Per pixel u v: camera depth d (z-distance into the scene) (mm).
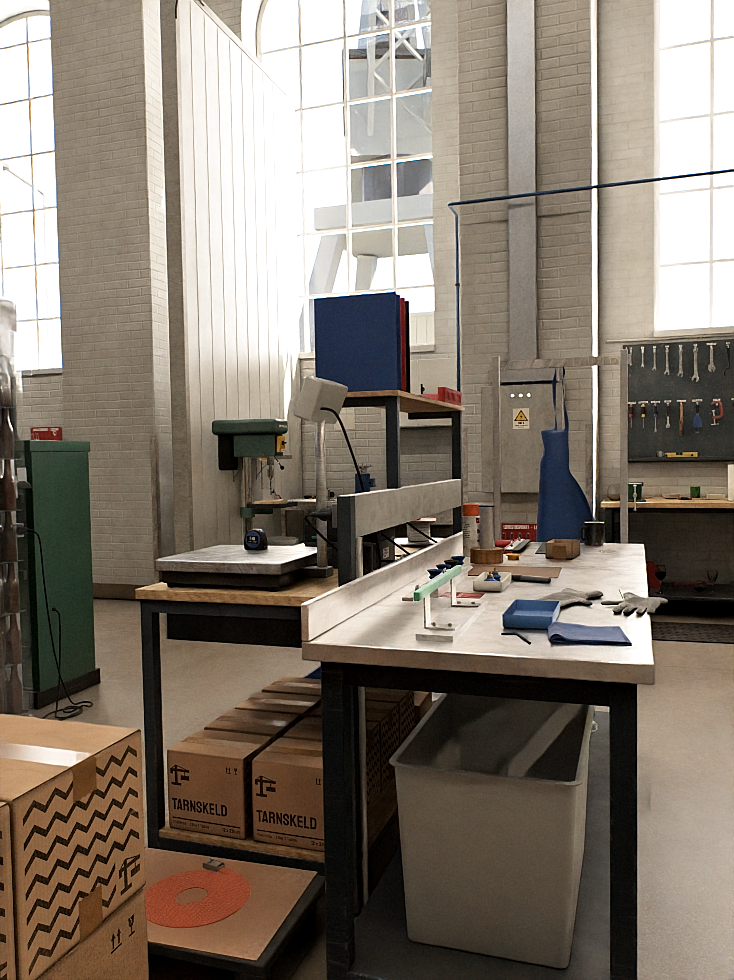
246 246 6668
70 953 1053
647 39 6596
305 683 3094
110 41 7076
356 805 2204
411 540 3457
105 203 7176
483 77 6055
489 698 2302
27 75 8975
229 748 2414
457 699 2332
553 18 5872
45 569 4170
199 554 2487
